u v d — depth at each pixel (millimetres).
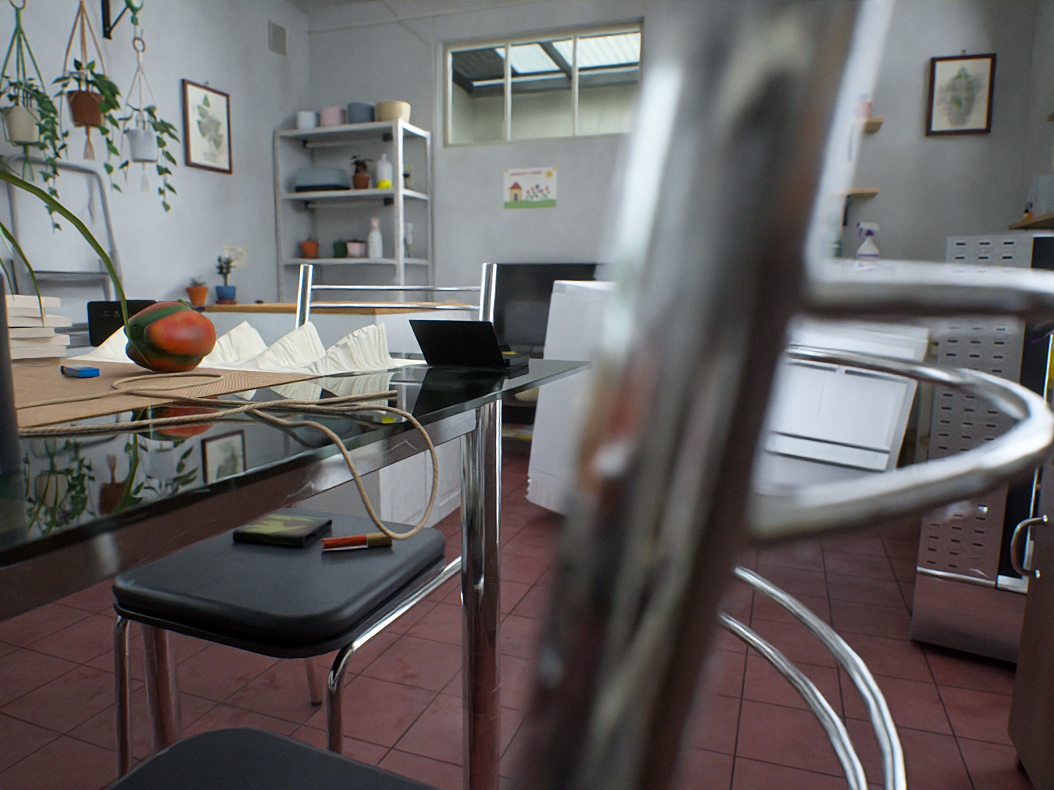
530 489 2644
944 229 3210
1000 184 3109
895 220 3273
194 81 3400
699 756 1295
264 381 686
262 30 3811
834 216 3263
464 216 3999
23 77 2402
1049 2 2797
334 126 3794
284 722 1385
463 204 3991
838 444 2540
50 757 1259
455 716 1414
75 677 1527
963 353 1558
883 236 3300
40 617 1803
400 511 2300
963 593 1613
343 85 4143
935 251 3235
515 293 3751
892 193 3262
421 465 2437
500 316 3798
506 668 1599
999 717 1406
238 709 1425
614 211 3711
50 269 2783
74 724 1359
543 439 2580
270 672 1567
